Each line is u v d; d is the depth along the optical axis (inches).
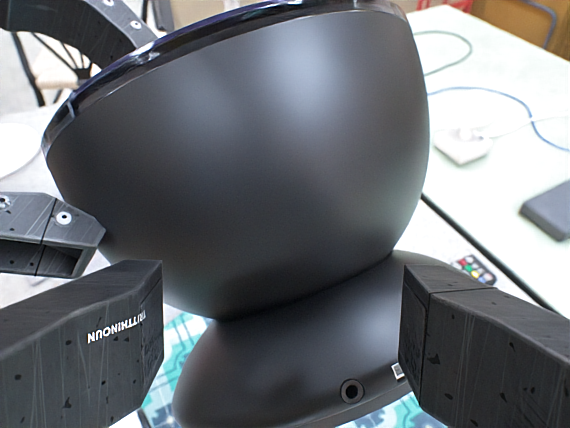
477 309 3.31
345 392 4.95
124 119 4.68
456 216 28.25
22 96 95.16
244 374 5.24
